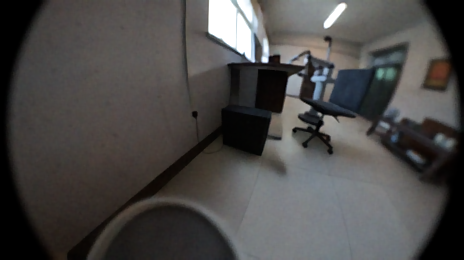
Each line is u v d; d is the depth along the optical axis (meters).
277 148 0.801
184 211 0.183
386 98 0.994
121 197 0.216
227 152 0.762
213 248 0.114
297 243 0.195
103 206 0.137
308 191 0.410
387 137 0.563
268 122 0.565
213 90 0.739
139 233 0.099
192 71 0.499
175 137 0.503
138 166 0.308
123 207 0.208
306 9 1.334
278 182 0.500
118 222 0.089
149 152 0.361
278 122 1.320
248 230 0.279
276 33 3.106
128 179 0.259
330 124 1.303
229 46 0.720
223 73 0.802
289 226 0.269
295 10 1.520
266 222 0.304
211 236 0.137
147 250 0.075
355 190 0.305
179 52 0.378
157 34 0.247
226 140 0.811
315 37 2.422
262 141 0.646
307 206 0.334
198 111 0.642
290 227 0.264
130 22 0.141
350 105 0.530
